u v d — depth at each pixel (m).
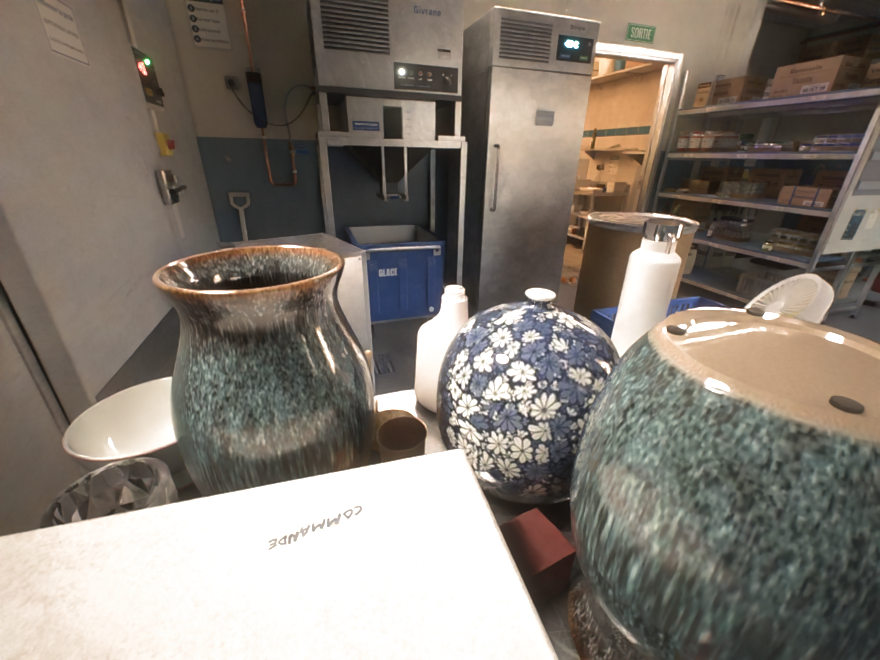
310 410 0.306
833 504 0.147
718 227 3.514
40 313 0.859
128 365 1.163
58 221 0.928
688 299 1.684
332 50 1.993
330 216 2.274
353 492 0.277
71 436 0.391
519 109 2.367
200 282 0.341
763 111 3.275
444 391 0.393
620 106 5.039
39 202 0.872
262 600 0.209
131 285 1.244
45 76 0.948
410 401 0.598
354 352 0.354
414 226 3.087
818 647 0.158
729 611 0.170
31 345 0.885
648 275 0.580
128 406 0.460
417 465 0.302
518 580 0.222
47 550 0.233
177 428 0.309
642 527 0.193
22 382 0.867
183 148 2.218
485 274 2.759
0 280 0.820
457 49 2.180
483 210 2.561
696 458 0.173
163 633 0.195
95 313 1.031
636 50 3.243
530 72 2.301
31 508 0.850
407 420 0.468
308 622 0.200
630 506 0.199
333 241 1.679
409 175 3.054
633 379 0.215
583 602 0.308
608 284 2.115
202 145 2.543
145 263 1.364
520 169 2.526
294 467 0.311
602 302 2.170
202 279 0.344
